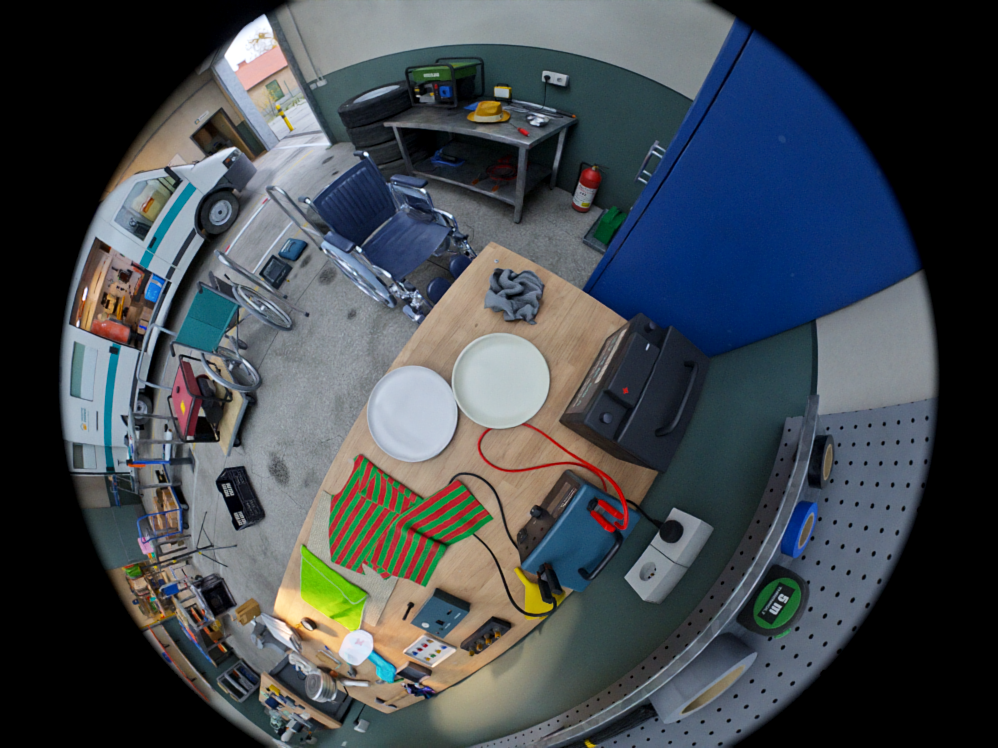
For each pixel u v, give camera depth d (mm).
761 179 125
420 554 467
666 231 341
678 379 355
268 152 2246
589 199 1491
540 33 377
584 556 355
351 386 1424
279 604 407
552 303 575
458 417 532
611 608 325
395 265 1037
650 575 291
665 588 248
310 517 483
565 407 536
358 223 989
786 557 91
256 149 2118
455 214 1637
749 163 121
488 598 459
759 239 205
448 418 521
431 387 531
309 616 412
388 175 1626
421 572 467
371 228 1088
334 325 1491
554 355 554
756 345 366
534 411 513
